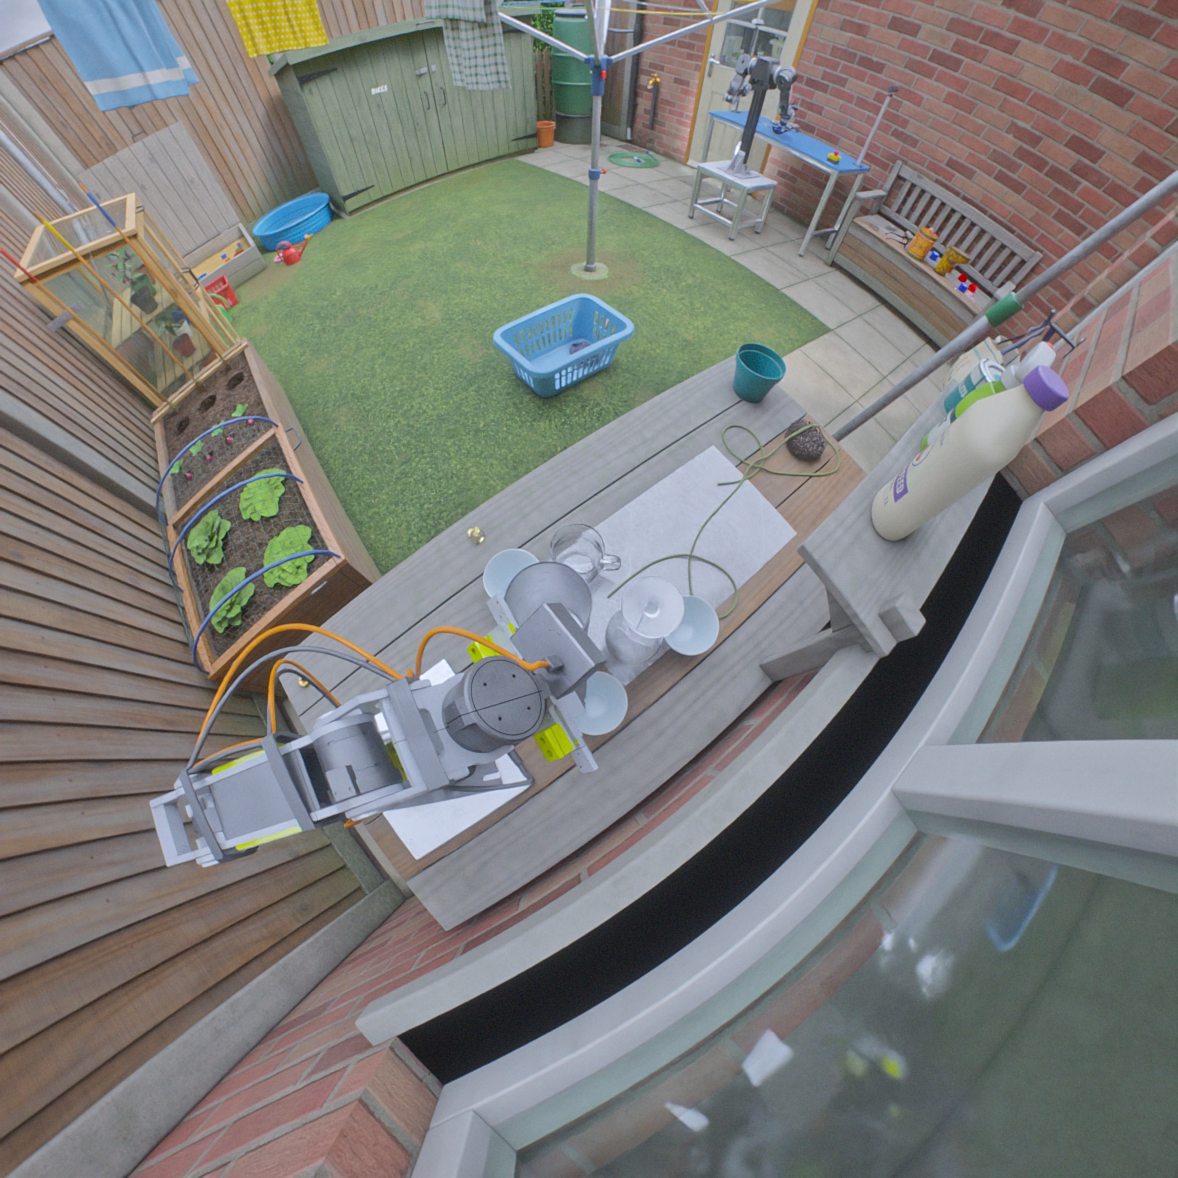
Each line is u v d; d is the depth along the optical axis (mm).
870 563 393
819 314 2168
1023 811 176
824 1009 654
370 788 273
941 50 1081
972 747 260
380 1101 217
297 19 965
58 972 287
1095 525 392
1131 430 296
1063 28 724
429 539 1677
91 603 741
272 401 1395
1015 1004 595
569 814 624
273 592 1187
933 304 1927
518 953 336
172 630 1063
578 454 803
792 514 772
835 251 2247
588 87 2499
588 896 357
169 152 1674
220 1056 367
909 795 297
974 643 375
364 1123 190
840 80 1526
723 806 381
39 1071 206
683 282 2193
